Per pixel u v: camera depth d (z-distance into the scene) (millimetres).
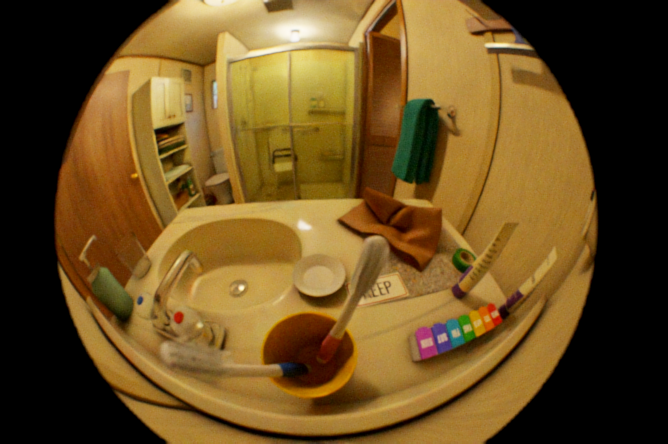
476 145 316
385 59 910
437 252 311
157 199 1060
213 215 435
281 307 225
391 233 331
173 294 262
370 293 244
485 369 57
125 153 538
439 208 299
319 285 254
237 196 1822
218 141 2060
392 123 1300
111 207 475
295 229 384
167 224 1239
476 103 257
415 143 513
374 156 1480
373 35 745
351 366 93
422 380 121
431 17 171
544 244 122
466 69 222
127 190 642
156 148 799
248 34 851
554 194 89
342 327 102
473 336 133
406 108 502
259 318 207
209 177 2076
